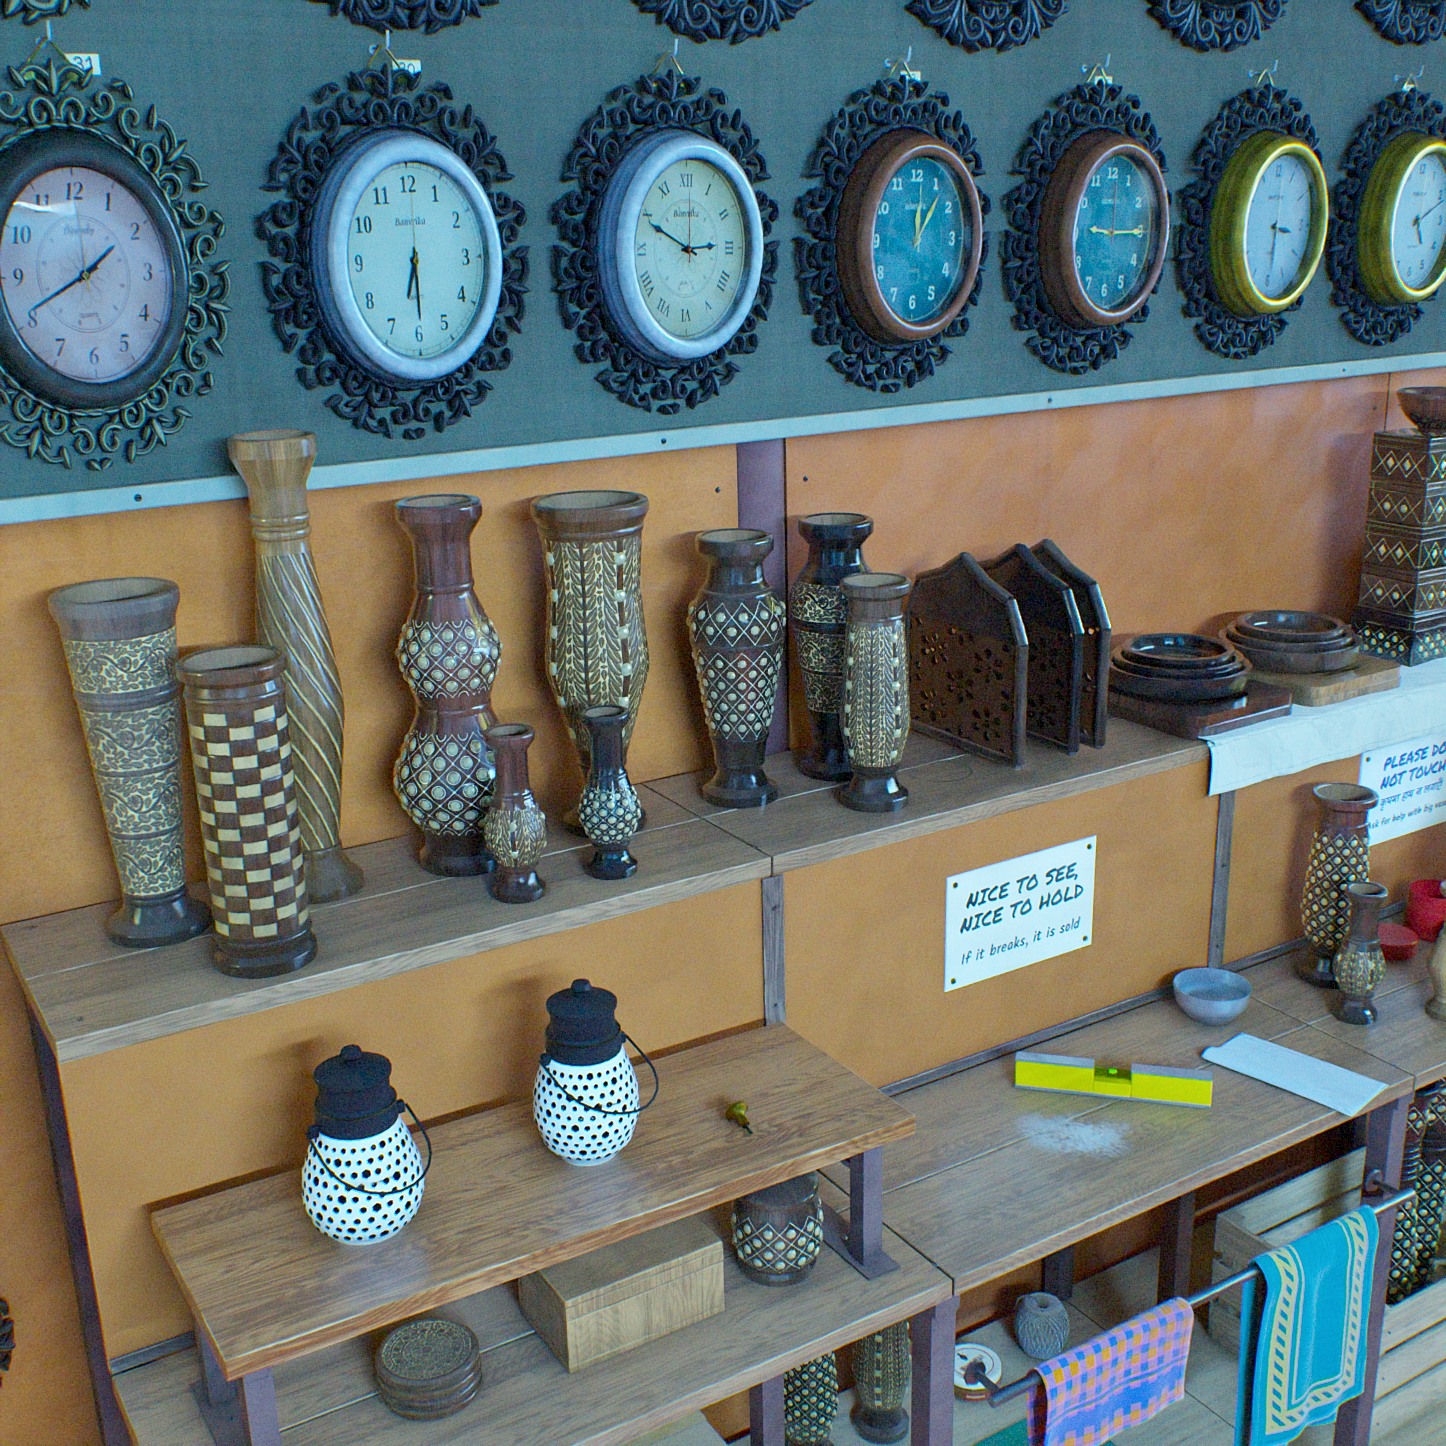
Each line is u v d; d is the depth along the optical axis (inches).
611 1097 59.35
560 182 71.04
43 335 59.74
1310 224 92.46
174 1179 60.37
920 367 82.60
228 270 64.71
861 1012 76.40
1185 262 89.95
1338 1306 76.83
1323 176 90.75
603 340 72.86
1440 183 97.35
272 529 63.71
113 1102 58.41
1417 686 92.65
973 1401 96.99
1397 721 91.76
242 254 64.84
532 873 67.54
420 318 66.76
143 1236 60.27
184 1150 60.29
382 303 66.00
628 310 71.55
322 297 65.28
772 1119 63.55
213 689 57.97
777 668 76.32
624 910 67.88
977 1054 81.00
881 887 75.14
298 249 65.94
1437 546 95.45
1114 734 86.28
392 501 71.24
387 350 65.75
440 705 68.05
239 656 60.94
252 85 63.48
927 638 83.89
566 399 73.70
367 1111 54.91
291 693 65.07
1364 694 91.12
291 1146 62.56
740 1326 62.67
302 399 67.49
